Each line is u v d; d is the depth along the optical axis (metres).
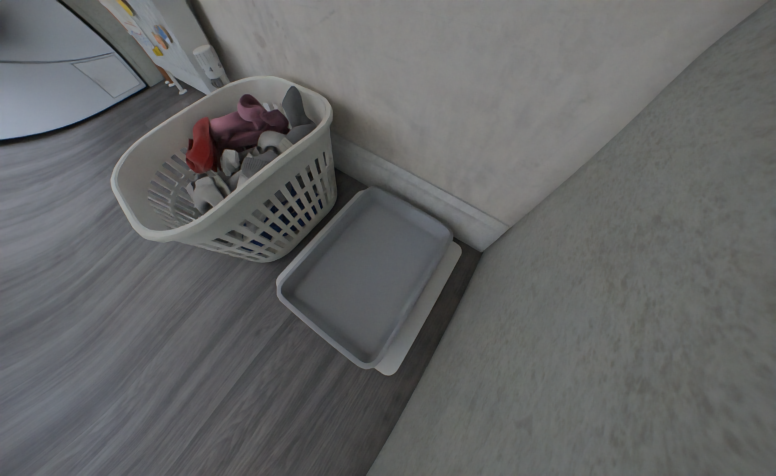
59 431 0.243
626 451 0.053
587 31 0.136
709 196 0.070
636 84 0.141
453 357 0.263
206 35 0.418
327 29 0.260
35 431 0.243
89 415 0.252
